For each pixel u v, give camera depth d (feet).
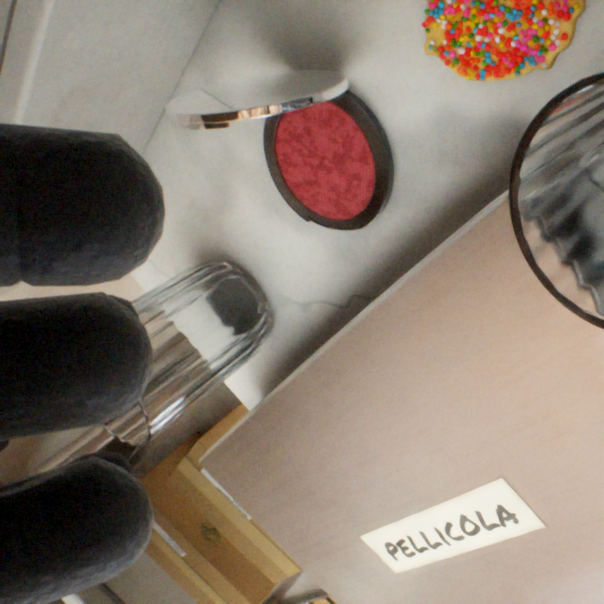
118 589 3.959
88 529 0.213
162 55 0.872
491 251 0.697
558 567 0.960
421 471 0.956
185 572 3.628
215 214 1.115
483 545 0.999
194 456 2.819
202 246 1.176
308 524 1.185
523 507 0.910
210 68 0.941
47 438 2.764
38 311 0.196
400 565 1.132
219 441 1.156
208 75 0.950
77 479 0.219
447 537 1.024
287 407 1.001
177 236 1.189
